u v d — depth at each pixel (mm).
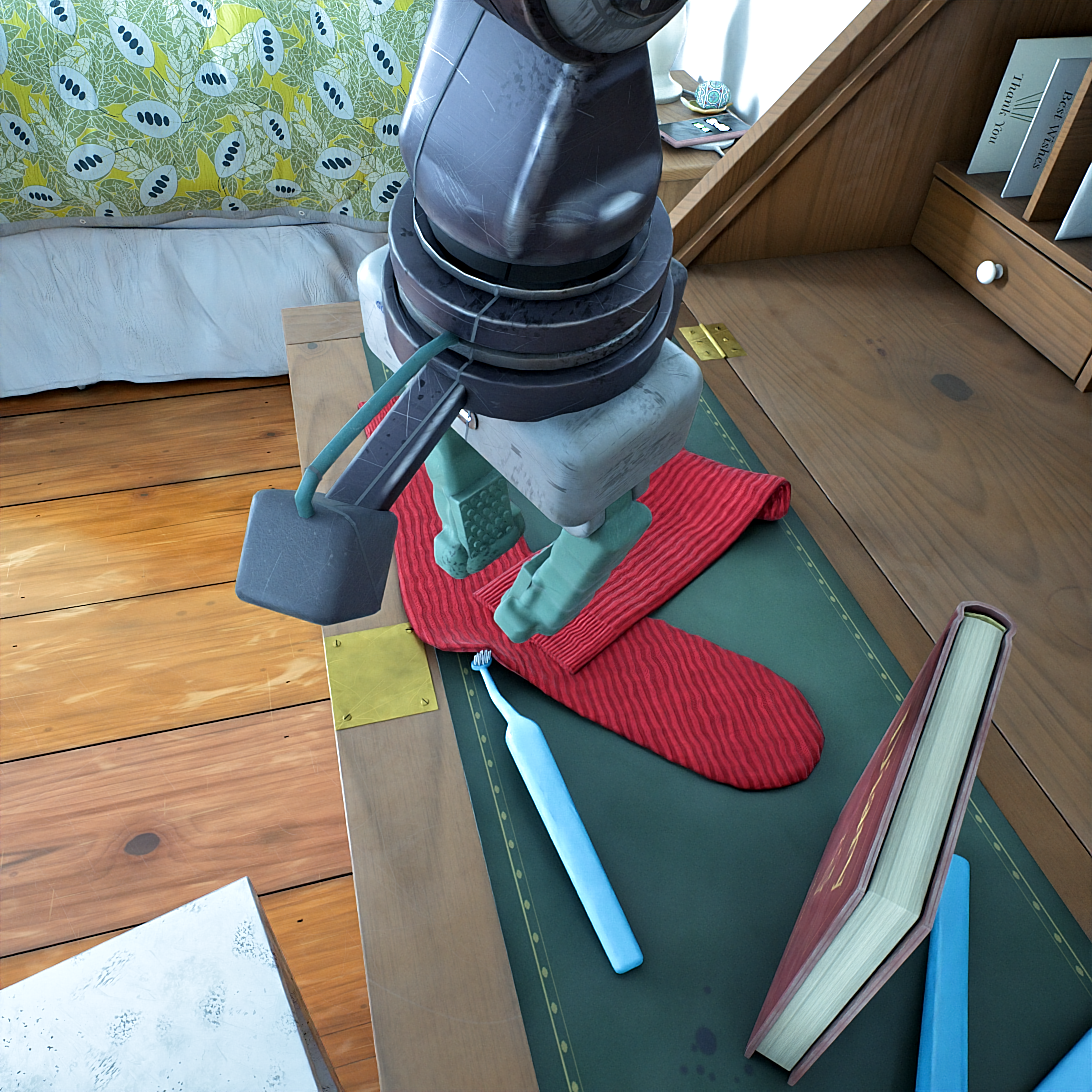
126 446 1747
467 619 481
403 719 440
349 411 616
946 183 779
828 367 681
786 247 802
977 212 745
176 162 1529
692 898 382
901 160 771
